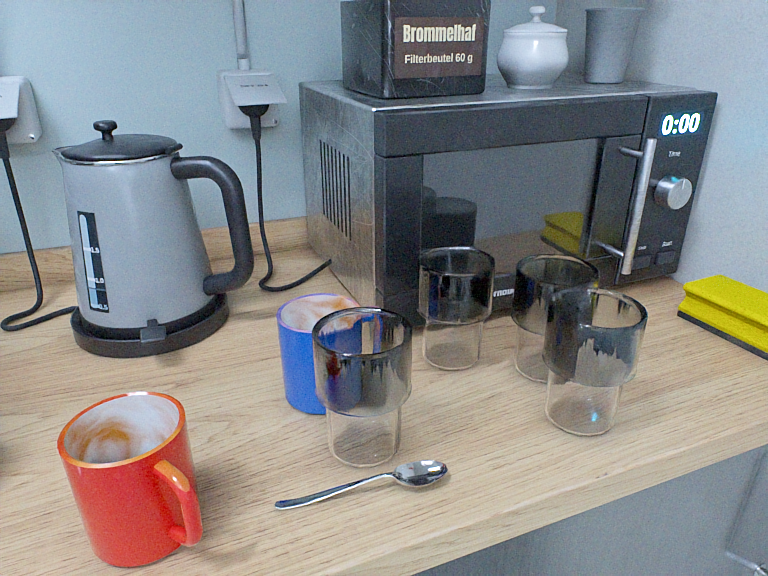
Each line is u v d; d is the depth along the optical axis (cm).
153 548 38.8
